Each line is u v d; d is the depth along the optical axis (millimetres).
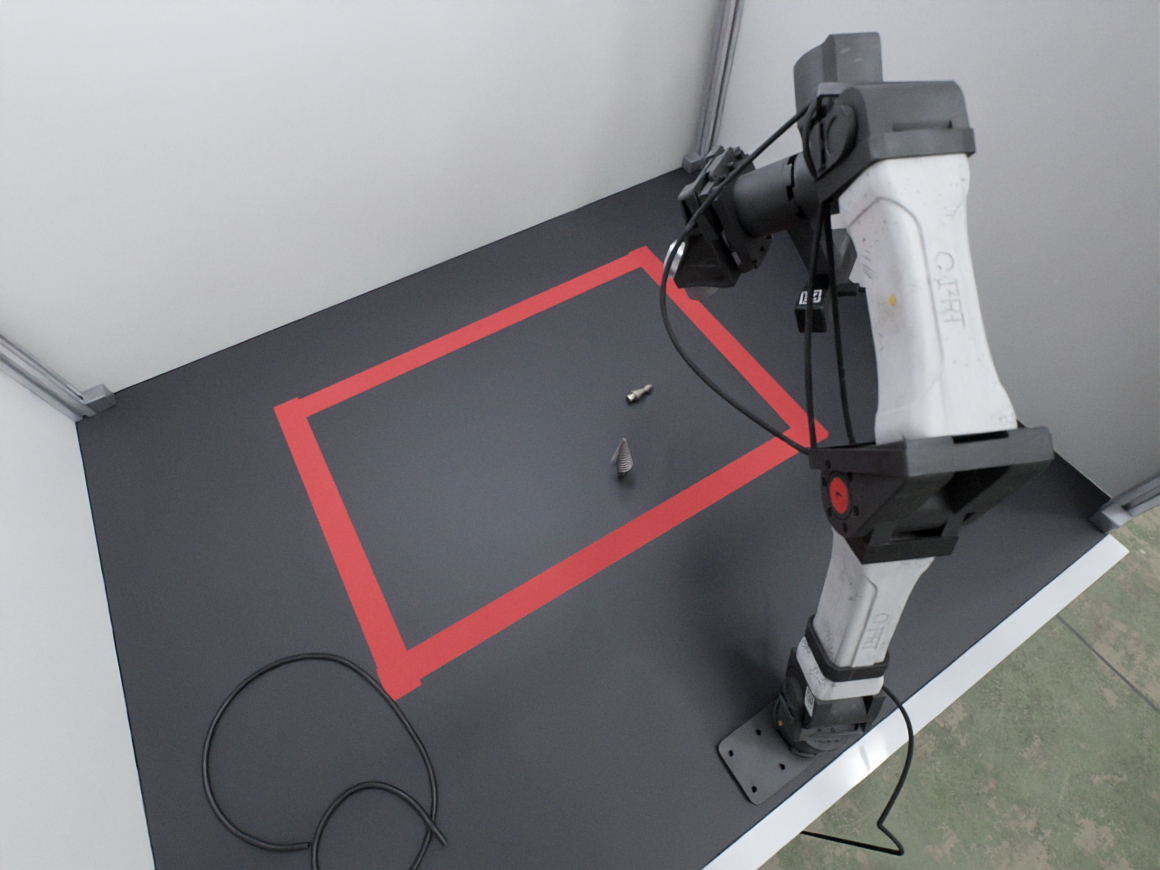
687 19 966
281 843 606
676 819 616
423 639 714
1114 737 1285
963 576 755
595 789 631
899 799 1224
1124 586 1463
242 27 666
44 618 623
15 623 583
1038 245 747
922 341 352
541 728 662
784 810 623
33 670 574
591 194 1138
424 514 801
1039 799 1224
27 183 665
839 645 496
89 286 779
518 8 811
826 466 430
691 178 1196
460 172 950
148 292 826
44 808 511
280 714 670
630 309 1003
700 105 1119
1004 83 698
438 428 875
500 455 851
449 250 1054
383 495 817
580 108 982
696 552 772
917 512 399
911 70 784
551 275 1047
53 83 616
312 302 981
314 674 692
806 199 467
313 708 673
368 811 620
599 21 887
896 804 1219
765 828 614
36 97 617
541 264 1062
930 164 363
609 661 700
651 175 1187
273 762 644
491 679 689
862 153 370
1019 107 696
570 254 1076
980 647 711
